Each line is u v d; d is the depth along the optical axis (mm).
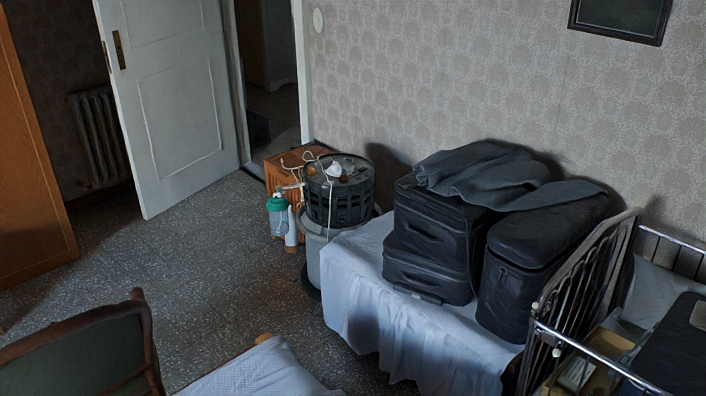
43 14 2921
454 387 1891
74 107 3102
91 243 3126
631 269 1962
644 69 1684
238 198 3548
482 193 1817
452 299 1929
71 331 1405
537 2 1864
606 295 2079
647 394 1318
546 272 1640
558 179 2055
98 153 3293
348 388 2234
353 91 2737
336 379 2275
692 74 1588
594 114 1859
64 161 3295
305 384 1681
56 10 2958
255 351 1798
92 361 1531
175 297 2723
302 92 2988
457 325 1852
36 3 2878
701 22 1521
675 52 1600
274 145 4229
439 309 1922
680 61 1599
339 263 2207
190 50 3236
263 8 4885
